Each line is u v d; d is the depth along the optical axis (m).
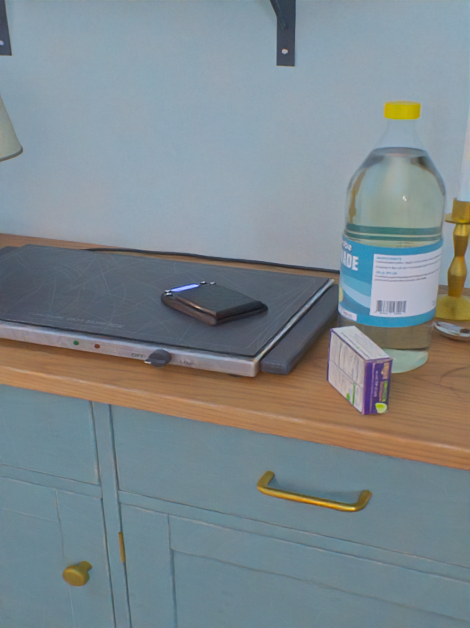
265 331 0.973
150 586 1.080
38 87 1.326
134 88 1.269
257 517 0.963
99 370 0.964
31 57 1.307
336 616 0.998
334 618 1.001
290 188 1.251
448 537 0.881
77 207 1.400
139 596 1.097
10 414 1.032
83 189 1.380
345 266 0.917
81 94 1.305
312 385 0.927
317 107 1.183
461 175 1.037
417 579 0.921
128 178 1.341
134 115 1.288
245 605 1.044
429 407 0.880
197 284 1.088
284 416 0.866
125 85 1.272
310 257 1.289
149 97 1.267
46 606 1.188
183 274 1.149
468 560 0.885
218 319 0.997
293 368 0.965
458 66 1.094
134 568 1.076
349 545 0.935
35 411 1.014
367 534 0.918
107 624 1.146
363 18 1.109
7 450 1.062
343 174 1.213
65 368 0.969
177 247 1.366
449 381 0.934
